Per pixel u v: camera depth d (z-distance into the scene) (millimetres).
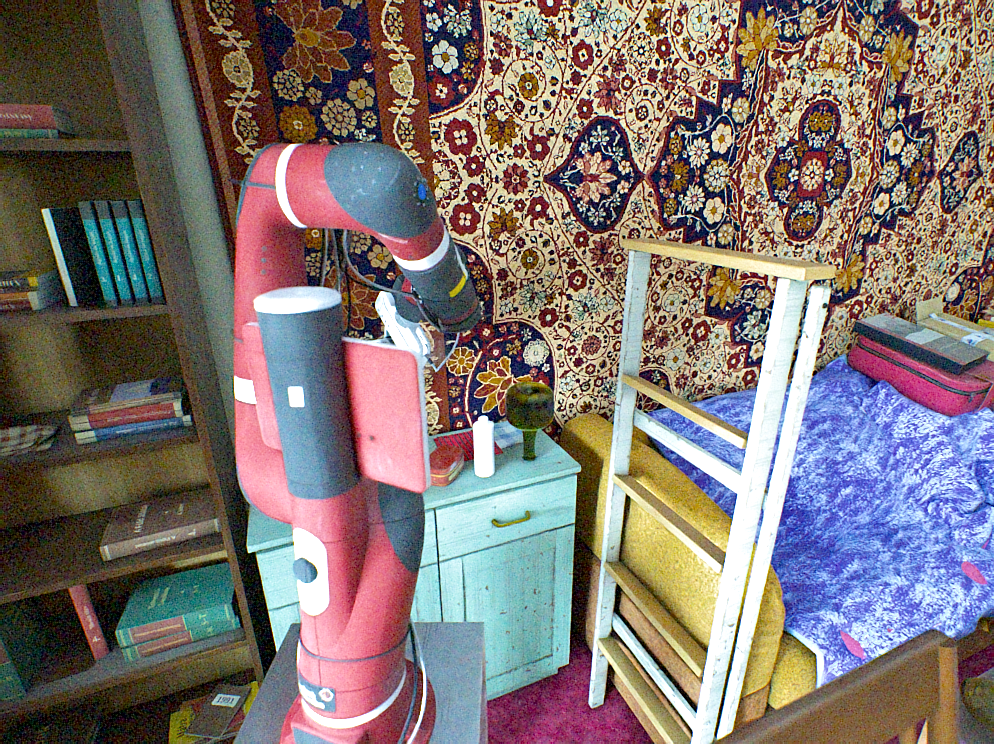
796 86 1776
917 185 2167
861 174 2028
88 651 1273
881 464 1780
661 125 1613
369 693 640
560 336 1723
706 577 1181
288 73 1209
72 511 1310
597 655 1529
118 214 953
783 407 1874
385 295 1199
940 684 581
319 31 1204
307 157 639
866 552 1568
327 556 584
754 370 2130
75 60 1053
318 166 632
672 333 1907
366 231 678
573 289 1685
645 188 1662
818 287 808
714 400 1870
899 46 1905
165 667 1239
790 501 1638
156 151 1022
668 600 1283
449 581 1352
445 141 1383
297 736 667
